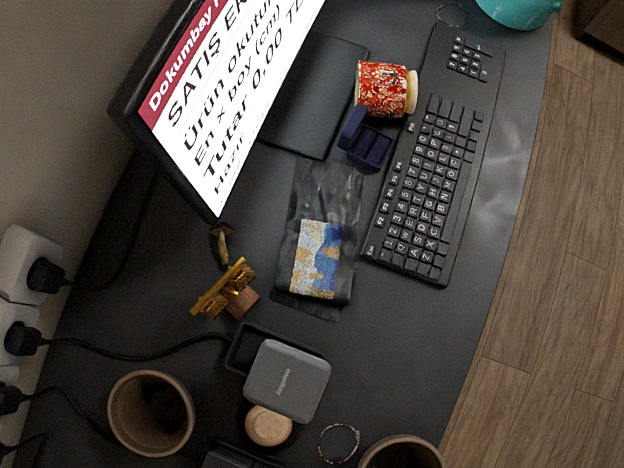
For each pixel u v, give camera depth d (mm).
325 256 653
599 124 1687
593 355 1488
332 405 621
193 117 379
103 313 648
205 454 578
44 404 617
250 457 579
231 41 387
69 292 659
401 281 657
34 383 621
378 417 617
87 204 628
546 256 1570
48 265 478
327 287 632
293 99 705
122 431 531
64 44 438
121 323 646
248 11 392
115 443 601
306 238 668
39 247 477
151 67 284
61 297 639
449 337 640
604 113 1699
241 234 673
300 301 650
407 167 678
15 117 412
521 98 720
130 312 649
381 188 686
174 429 584
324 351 637
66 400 620
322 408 621
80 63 483
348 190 683
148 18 579
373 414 618
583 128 1681
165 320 647
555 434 1430
